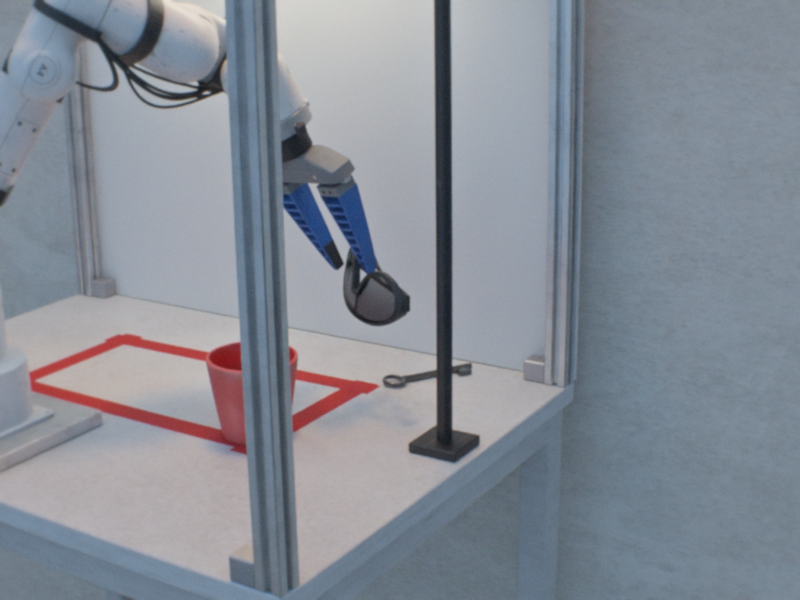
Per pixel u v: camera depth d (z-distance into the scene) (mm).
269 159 991
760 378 1505
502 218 1590
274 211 1002
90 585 2379
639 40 1483
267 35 961
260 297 1009
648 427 1611
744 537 1570
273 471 1052
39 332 1827
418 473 1336
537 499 1610
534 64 1509
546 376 1579
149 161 1895
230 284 1869
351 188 1422
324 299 1779
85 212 1963
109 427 1472
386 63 1623
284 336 1036
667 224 1525
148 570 1175
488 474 1437
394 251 1693
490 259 1615
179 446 1416
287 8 1685
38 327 1850
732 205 1470
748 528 1564
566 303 1538
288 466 1068
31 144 1472
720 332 1520
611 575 1700
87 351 1739
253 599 1106
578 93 1478
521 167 1556
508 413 1494
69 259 2165
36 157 2149
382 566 1255
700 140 1472
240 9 954
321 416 1496
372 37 1624
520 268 1594
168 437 1442
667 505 1623
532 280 1589
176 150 1860
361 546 1193
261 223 989
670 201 1515
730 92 1435
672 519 1624
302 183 1501
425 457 1376
